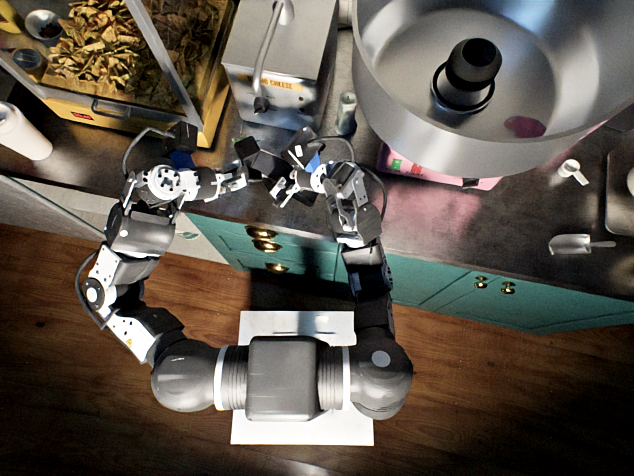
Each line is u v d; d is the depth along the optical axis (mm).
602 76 835
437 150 717
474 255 986
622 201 1003
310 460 1688
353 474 1672
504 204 1024
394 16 929
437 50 929
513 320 1602
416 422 1725
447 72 844
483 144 663
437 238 1000
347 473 1673
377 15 905
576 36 886
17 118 971
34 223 1816
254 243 1274
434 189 1039
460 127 871
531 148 674
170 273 1929
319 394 624
